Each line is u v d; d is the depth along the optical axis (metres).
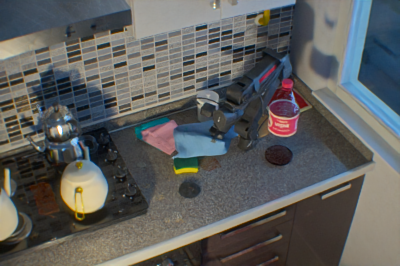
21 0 1.305
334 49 2.153
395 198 2.014
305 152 2.113
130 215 1.825
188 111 2.302
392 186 2.012
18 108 1.946
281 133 1.942
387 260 2.171
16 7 1.296
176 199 1.919
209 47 2.195
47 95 1.974
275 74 1.914
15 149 2.029
